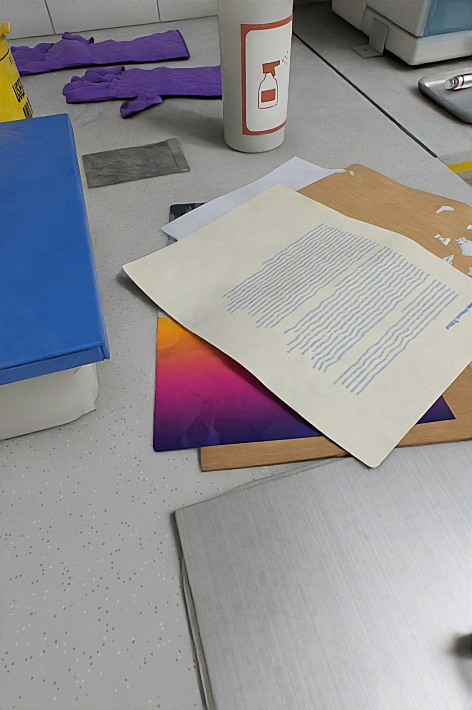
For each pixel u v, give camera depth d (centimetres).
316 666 23.0
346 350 35.5
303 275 40.5
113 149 58.8
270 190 50.5
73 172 35.3
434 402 32.6
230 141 57.4
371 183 51.1
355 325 36.9
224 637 23.9
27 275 27.8
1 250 29.4
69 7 84.2
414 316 37.7
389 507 27.9
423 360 35.1
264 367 34.1
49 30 85.9
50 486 30.2
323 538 26.9
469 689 22.3
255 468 30.6
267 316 37.1
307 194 49.7
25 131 39.8
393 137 58.9
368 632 23.9
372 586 25.2
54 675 23.7
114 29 88.1
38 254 29.1
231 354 35.0
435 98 63.7
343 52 77.9
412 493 28.4
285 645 23.6
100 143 59.8
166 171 54.7
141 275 41.4
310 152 57.1
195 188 52.6
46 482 30.3
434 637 23.7
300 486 28.9
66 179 34.7
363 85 69.2
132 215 49.5
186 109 65.7
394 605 24.6
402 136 59.0
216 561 26.2
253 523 27.5
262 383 34.5
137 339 38.1
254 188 52.0
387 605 24.6
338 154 56.6
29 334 24.7
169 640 24.5
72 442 32.2
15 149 37.8
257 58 49.0
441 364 35.0
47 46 79.0
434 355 35.5
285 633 23.9
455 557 26.1
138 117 64.4
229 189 52.3
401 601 24.7
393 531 27.0
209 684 23.0
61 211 32.0
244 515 27.8
